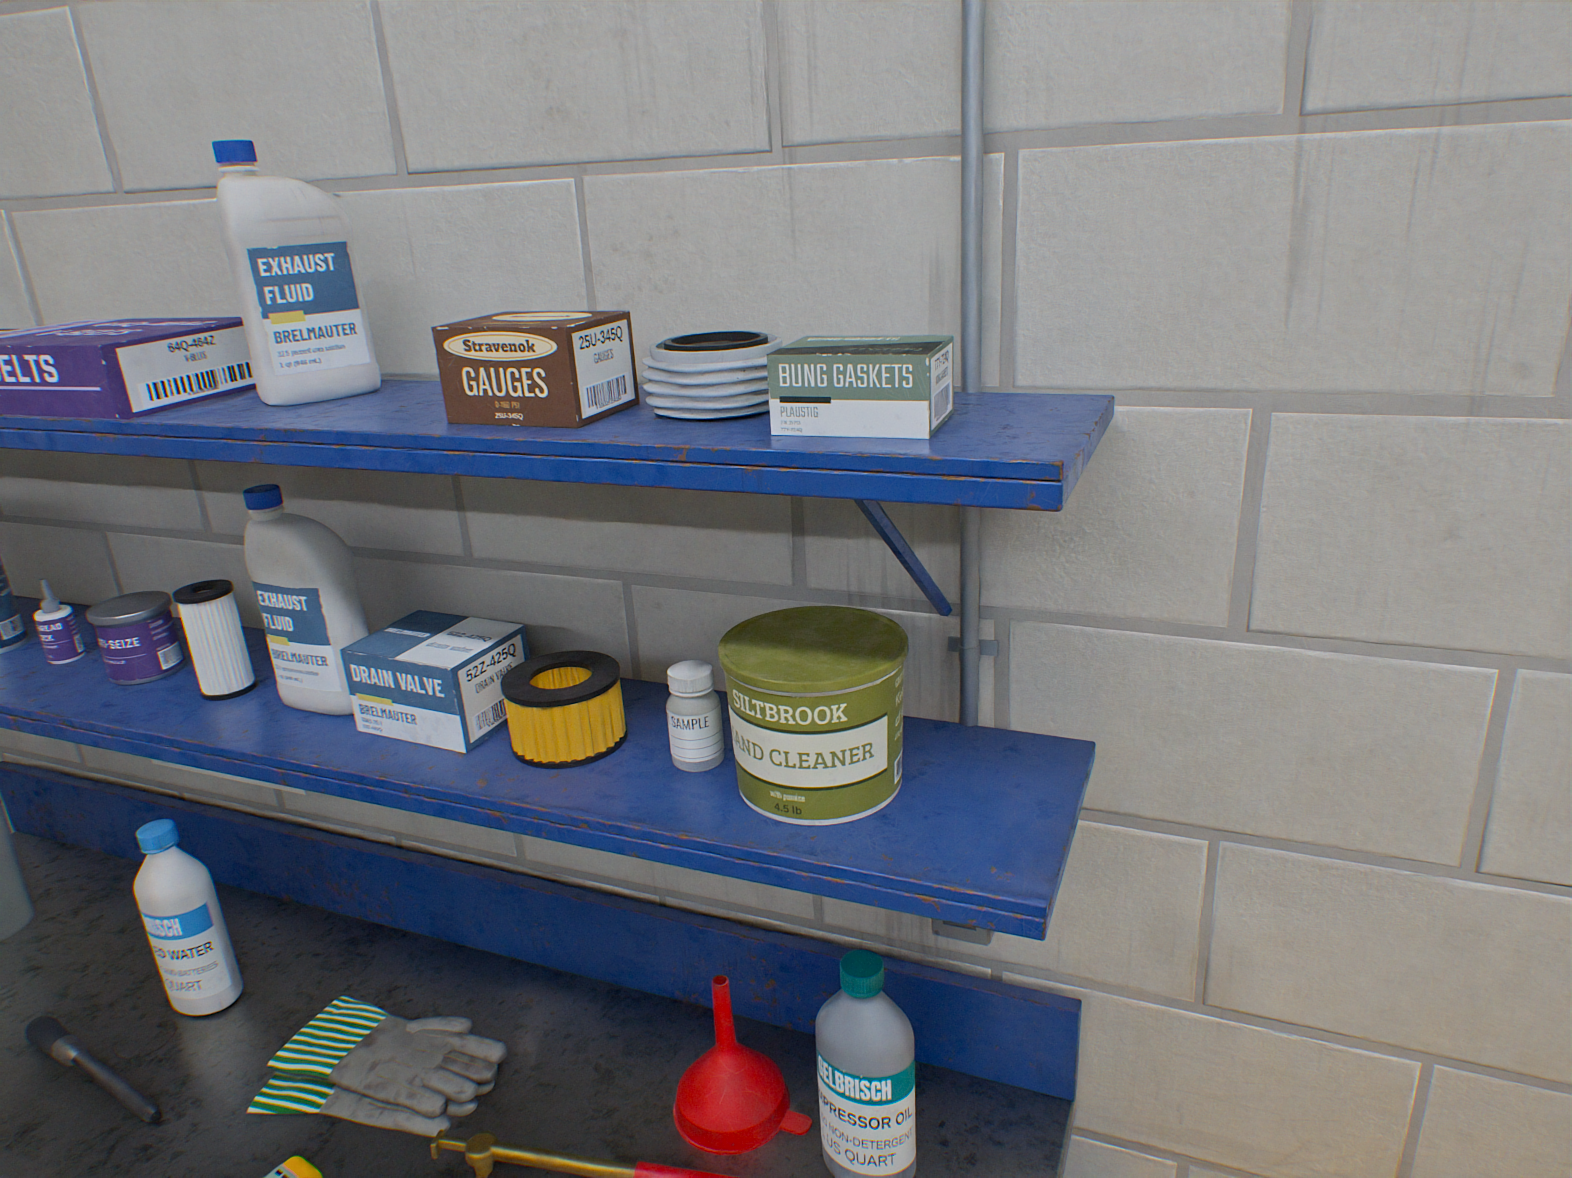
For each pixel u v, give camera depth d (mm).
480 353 869
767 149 931
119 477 1398
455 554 1230
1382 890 960
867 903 813
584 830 898
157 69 1143
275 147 1122
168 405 1041
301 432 858
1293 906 998
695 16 913
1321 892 983
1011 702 1032
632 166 985
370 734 1077
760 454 712
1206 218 825
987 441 747
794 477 709
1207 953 1051
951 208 892
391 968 1377
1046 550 966
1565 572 819
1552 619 833
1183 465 896
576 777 977
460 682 1011
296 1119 1157
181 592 1145
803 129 913
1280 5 760
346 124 1080
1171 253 842
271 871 1511
